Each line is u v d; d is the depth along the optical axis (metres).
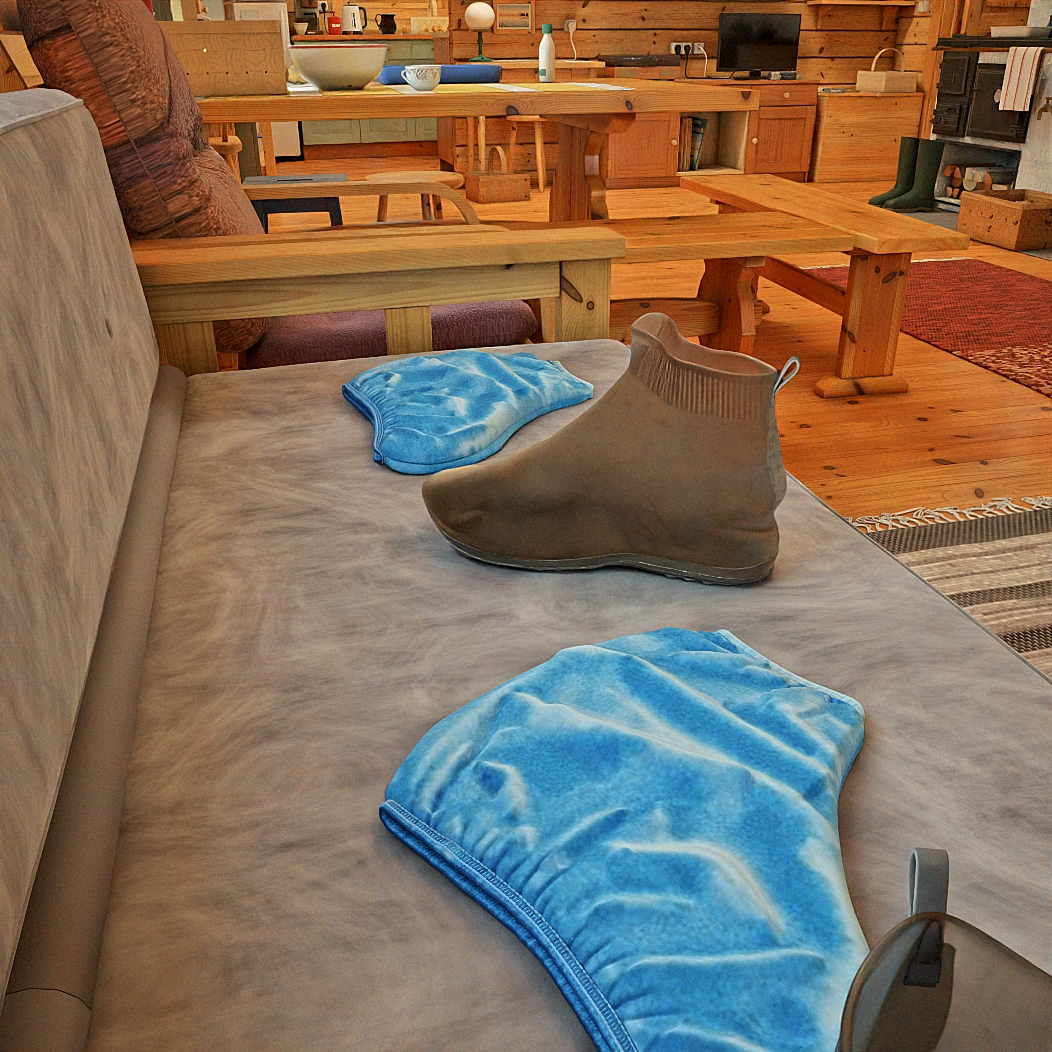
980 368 2.763
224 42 2.084
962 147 5.408
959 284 3.688
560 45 6.052
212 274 1.181
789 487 0.894
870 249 2.249
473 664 0.638
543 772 0.500
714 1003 0.379
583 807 0.476
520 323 1.654
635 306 2.308
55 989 0.406
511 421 1.003
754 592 0.719
